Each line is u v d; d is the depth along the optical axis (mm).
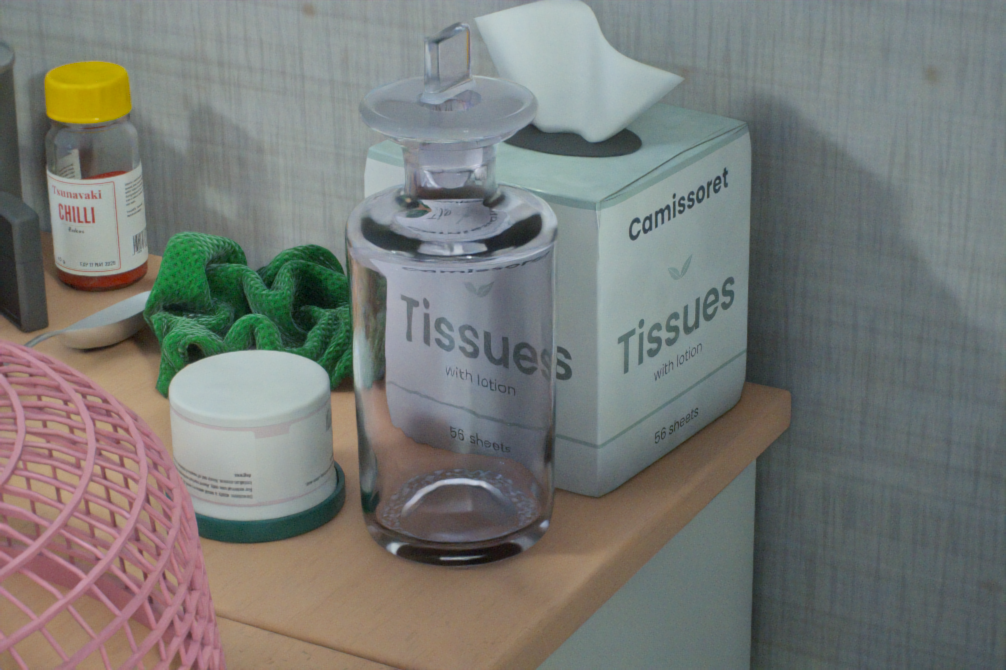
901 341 1072
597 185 960
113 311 1156
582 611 936
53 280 1208
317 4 1159
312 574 943
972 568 1094
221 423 950
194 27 1200
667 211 984
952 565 1099
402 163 992
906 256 1056
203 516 967
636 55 1086
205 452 958
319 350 1091
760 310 1101
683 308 1011
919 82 1025
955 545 1094
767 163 1073
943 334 1060
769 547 1143
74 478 1018
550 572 942
